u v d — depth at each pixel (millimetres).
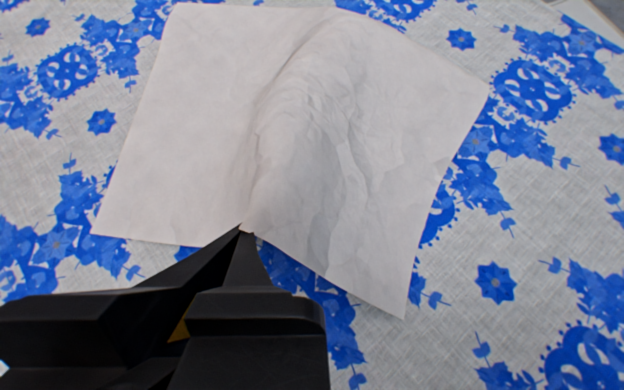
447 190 229
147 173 244
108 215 232
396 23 292
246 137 184
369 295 172
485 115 251
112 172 247
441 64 225
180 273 76
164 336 63
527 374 184
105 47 298
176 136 256
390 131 220
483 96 223
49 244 228
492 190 227
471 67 269
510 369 186
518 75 264
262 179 127
